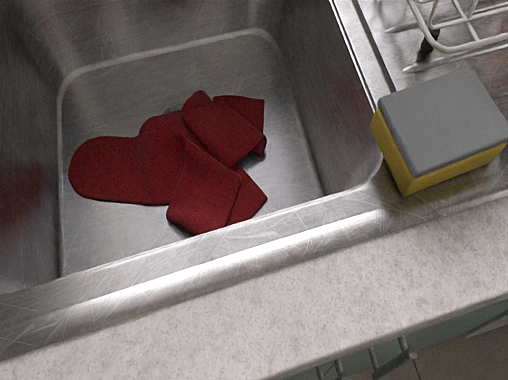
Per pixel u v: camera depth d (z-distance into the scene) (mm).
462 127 318
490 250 315
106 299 292
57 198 514
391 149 326
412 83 386
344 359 696
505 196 334
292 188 529
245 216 508
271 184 531
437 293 301
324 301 297
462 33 414
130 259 306
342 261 309
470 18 385
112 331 287
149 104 582
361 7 427
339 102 437
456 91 332
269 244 311
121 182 525
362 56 391
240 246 311
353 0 423
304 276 304
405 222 320
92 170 532
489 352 1162
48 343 282
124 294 294
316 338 286
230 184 514
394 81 387
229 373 276
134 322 289
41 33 536
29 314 288
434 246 316
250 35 639
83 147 546
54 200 506
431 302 298
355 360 759
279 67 613
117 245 494
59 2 528
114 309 289
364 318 292
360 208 325
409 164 306
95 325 286
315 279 303
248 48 628
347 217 322
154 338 285
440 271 308
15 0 492
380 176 338
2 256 372
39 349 281
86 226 504
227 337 286
